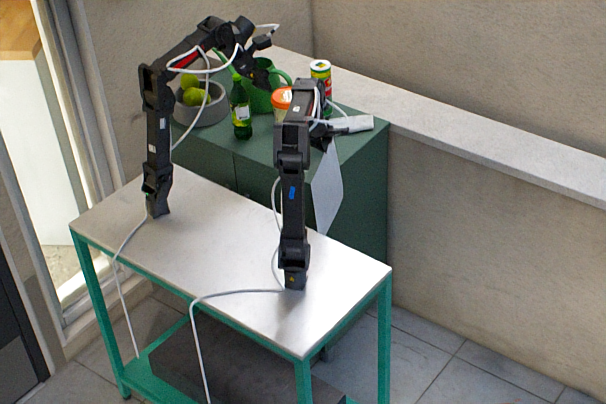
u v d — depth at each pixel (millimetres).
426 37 3408
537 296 2938
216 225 2543
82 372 3201
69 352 3223
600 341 2886
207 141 2794
